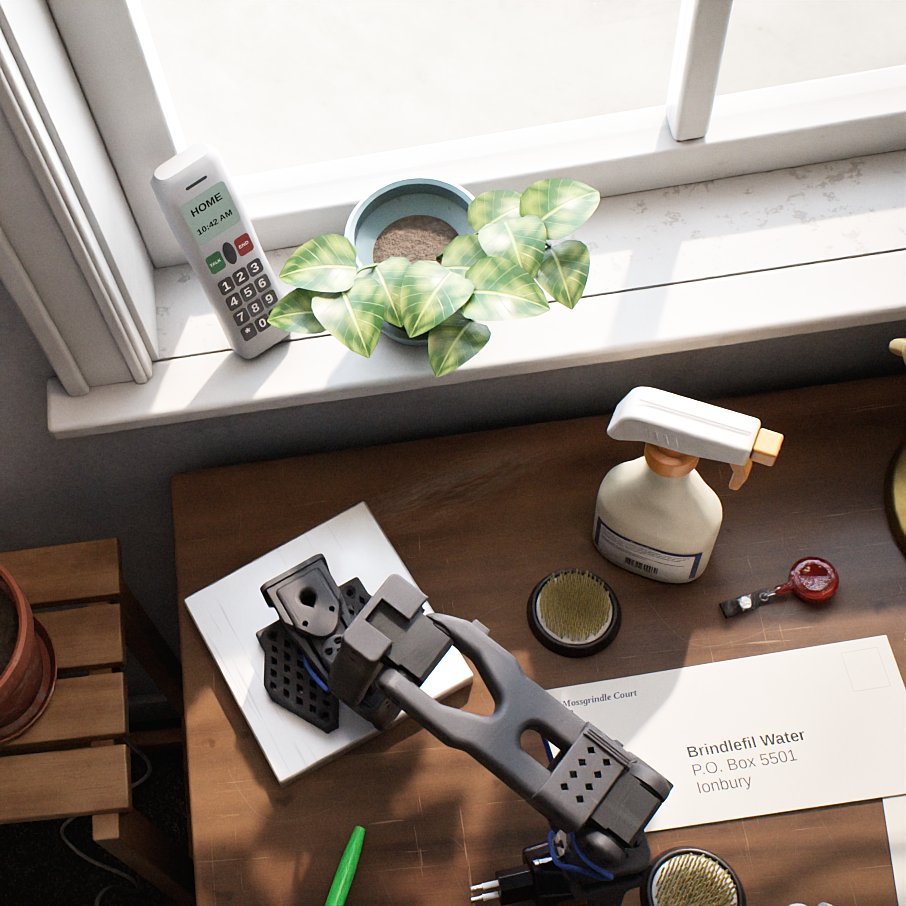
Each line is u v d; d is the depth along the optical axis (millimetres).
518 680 806
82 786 1147
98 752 1157
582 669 1040
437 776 1028
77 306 952
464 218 972
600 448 1112
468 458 1130
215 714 1080
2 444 1162
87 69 885
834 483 1063
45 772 1159
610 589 1048
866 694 991
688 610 1044
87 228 885
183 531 1151
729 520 1067
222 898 1020
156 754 1844
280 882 1017
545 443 1123
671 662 1030
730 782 984
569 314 1002
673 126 983
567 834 826
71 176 852
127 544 1362
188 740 1076
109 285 934
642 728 1012
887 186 996
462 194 961
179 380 1041
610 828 774
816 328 972
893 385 1087
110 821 1147
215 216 950
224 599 1102
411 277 883
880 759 971
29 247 888
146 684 1759
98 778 1148
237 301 993
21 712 1165
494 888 987
